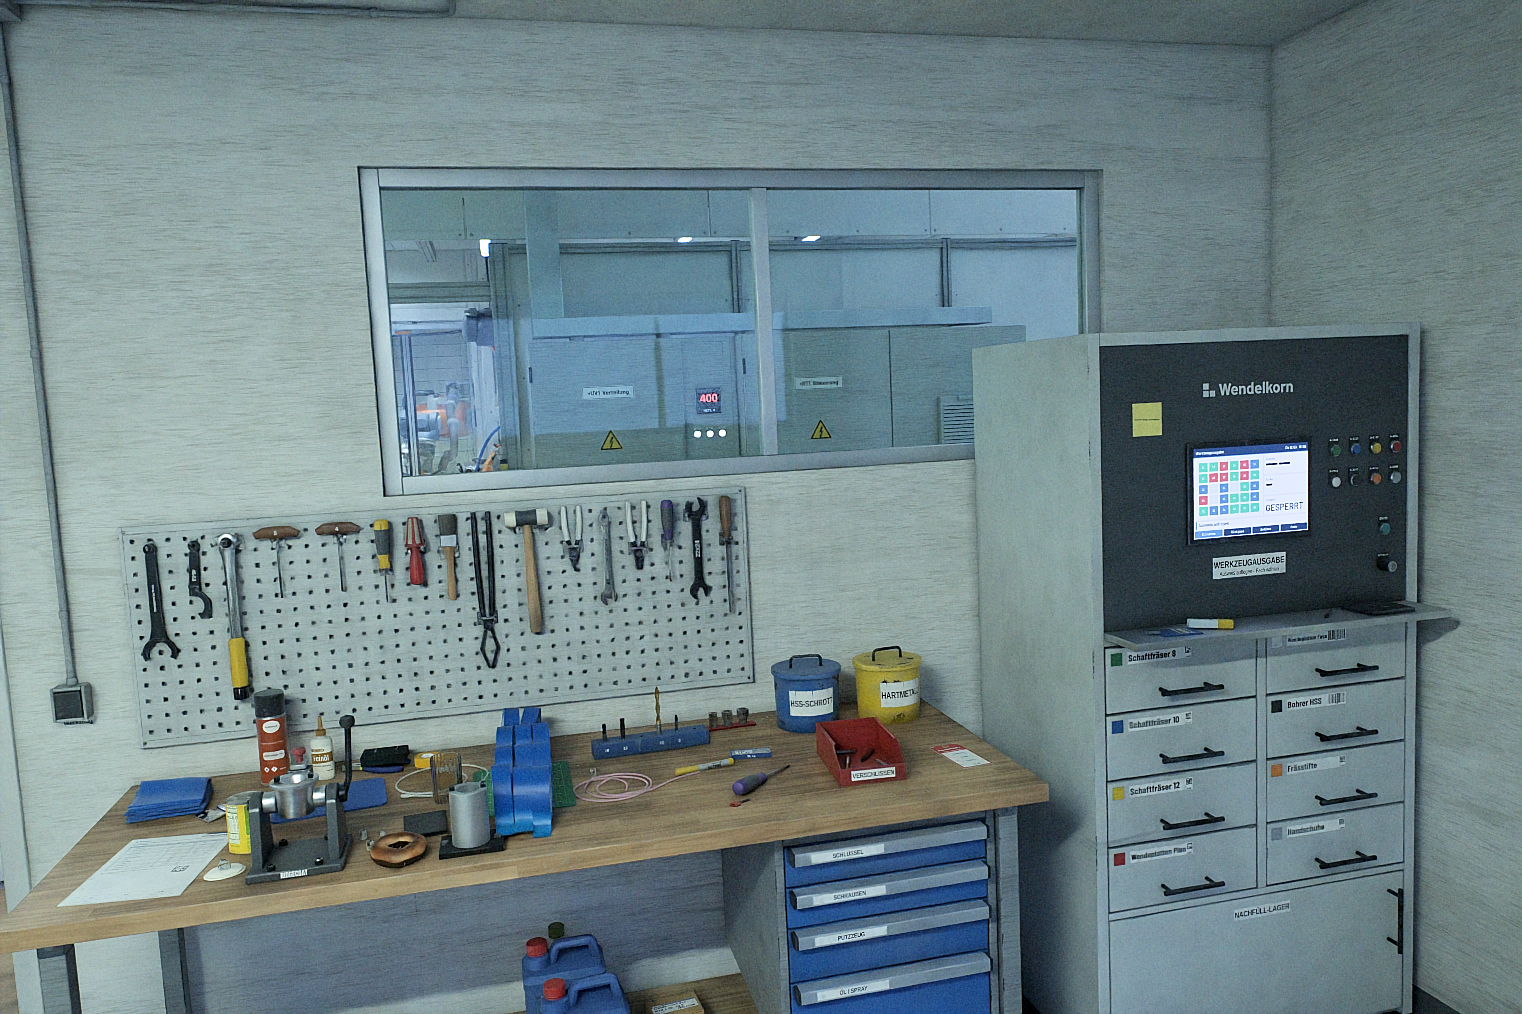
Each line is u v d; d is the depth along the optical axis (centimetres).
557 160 267.7
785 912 225.0
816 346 418.6
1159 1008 258.5
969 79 291.5
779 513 288.7
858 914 229.0
